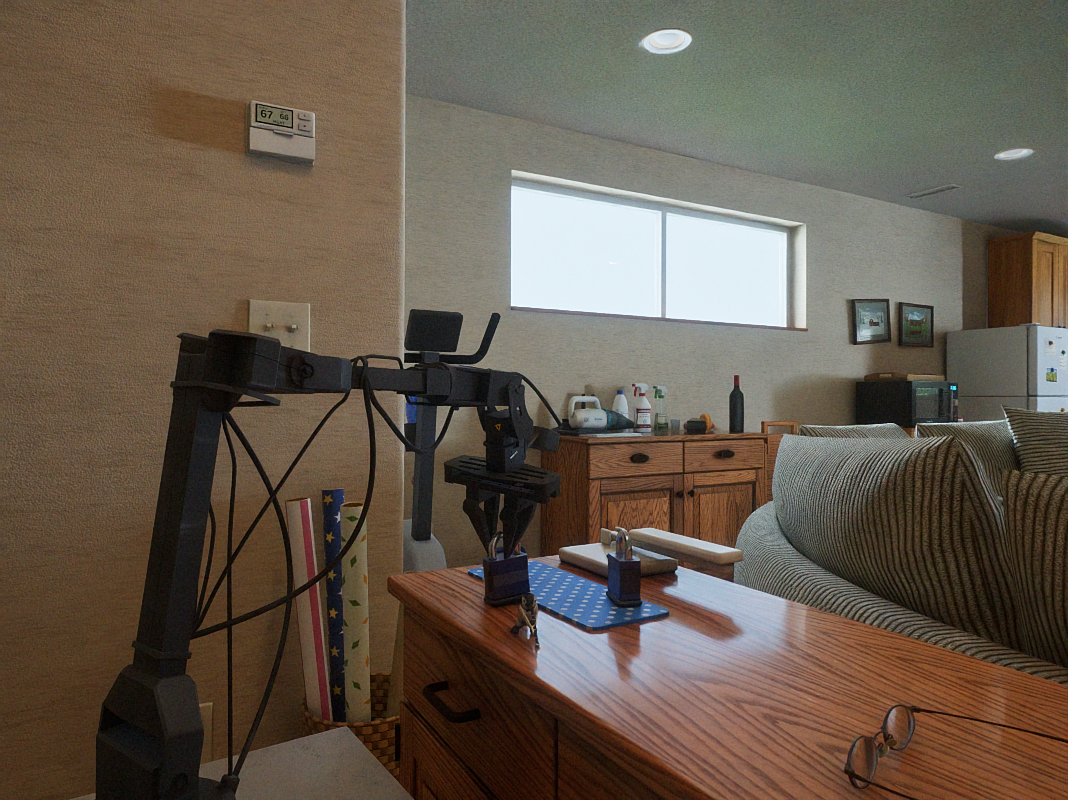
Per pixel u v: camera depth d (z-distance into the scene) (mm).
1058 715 578
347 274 1455
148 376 1277
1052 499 791
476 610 857
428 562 2226
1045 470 2280
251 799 697
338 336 1446
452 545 3292
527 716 695
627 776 556
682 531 3414
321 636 1265
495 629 787
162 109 1288
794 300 4568
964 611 929
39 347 1197
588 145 3670
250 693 1362
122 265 1257
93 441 1235
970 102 3257
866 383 4587
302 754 786
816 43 2722
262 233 1373
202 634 577
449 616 834
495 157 3404
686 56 2830
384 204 1493
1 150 1171
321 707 1260
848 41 2706
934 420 4435
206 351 539
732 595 927
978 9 2480
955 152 3918
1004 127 3555
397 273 1507
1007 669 677
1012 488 836
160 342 1286
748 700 605
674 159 3957
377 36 1486
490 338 2337
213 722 1329
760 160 4062
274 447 1384
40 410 1197
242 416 1355
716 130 3610
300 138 1379
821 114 3402
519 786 708
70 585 1218
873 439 1192
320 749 797
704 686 634
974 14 2513
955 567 931
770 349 4333
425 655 933
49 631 1203
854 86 3095
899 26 2596
